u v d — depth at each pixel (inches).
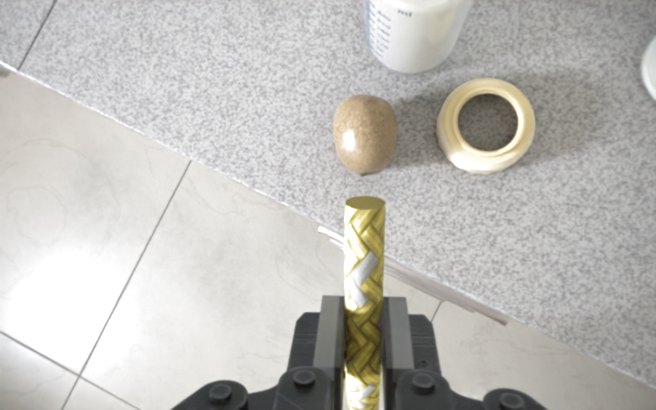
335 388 5.94
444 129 15.17
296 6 16.63
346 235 6.41
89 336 51.48
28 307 52.19
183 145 16.49
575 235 15.37
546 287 15.30
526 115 14.99
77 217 52.66
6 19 17.32
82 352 51.38
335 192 16.00
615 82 15.68
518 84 15.89
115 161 52.89
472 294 15.43
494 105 15.89
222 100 16.53
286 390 5.48
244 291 50.76
